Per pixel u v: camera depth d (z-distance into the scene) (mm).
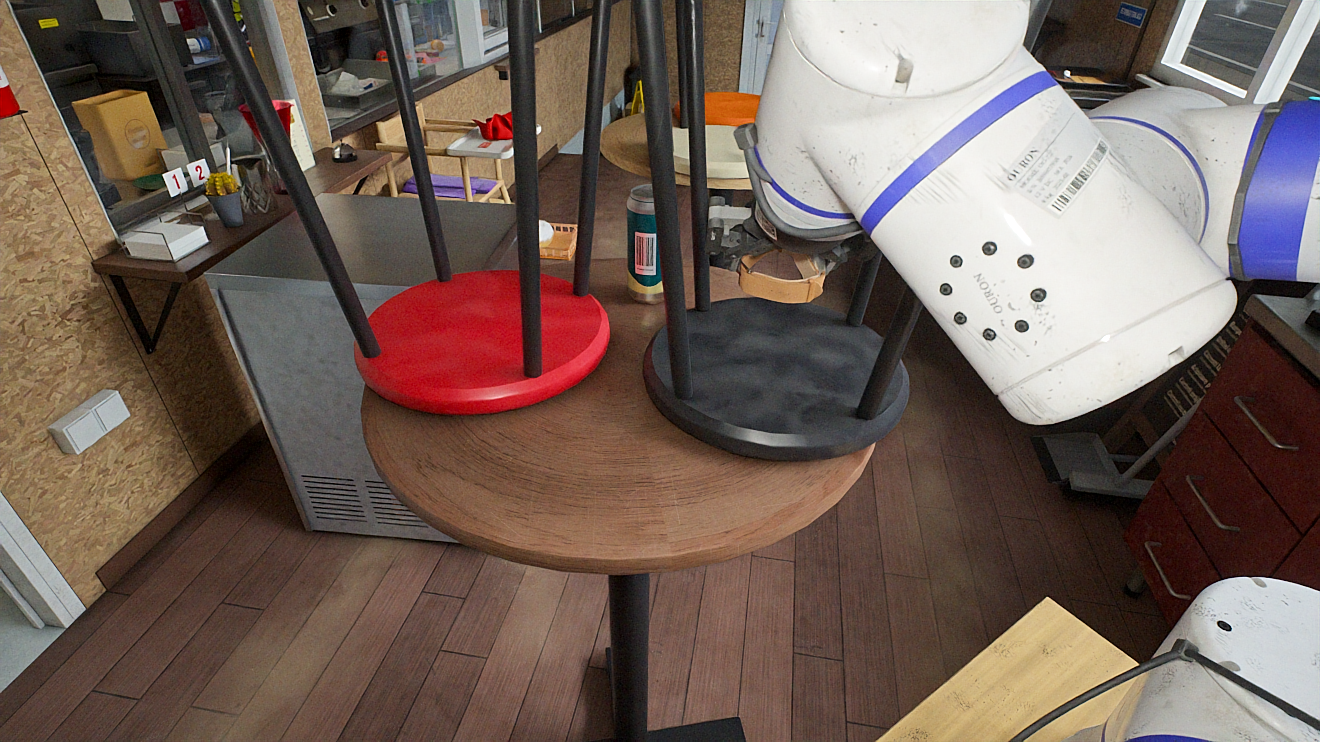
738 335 891
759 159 390
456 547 1982
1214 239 334
